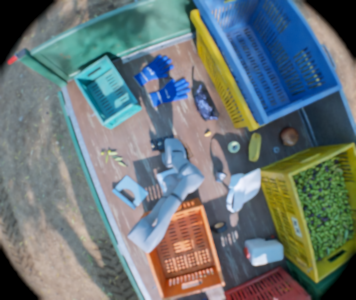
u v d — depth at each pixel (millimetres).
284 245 877
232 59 567
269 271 902
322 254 724
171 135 897
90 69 820
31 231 1510
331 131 778
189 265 899
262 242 856
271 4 656
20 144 1528
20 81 1542
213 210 923
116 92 914
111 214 914
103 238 1521
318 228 721
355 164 652
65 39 652
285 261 923
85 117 924
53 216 1518
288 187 659
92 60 860
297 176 723
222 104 937
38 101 1541
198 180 539
